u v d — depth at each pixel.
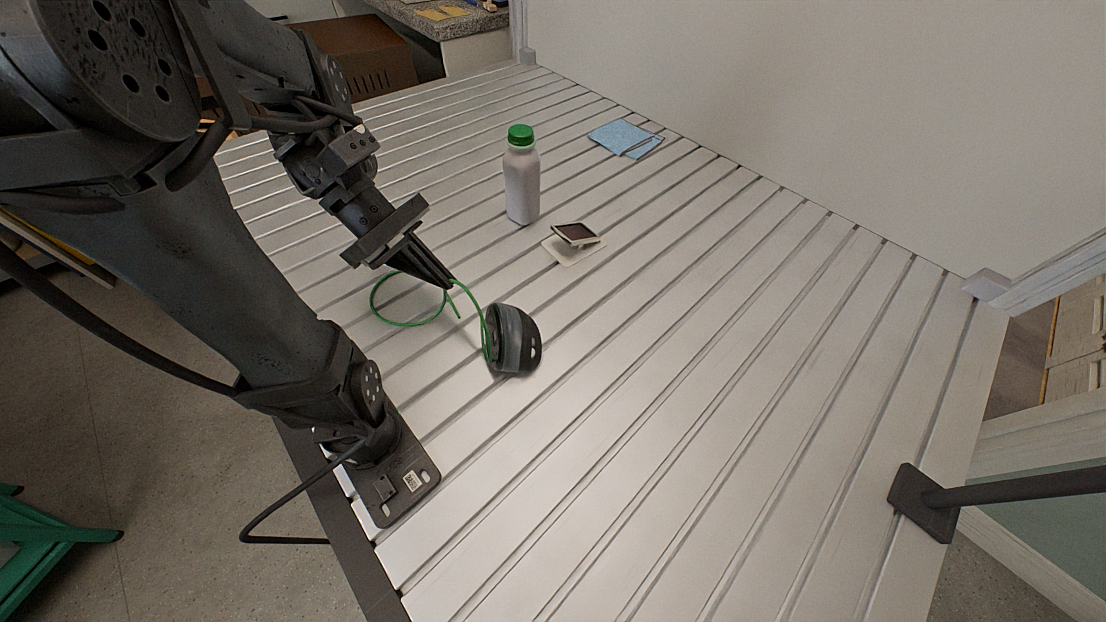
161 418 1.166
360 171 0.356
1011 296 0.554
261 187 0.665
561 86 0.998
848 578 0.349
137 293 1.457
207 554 0.959
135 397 1.202
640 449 0.414
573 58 0.977
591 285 0.561
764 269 0.603
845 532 0.373
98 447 1.103
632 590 0.335
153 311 1.410
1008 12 0.441
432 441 0.407
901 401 0.468
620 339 0.504
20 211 0.137
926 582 0.350
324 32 1.148
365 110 0.866
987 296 0.577
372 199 0.374
